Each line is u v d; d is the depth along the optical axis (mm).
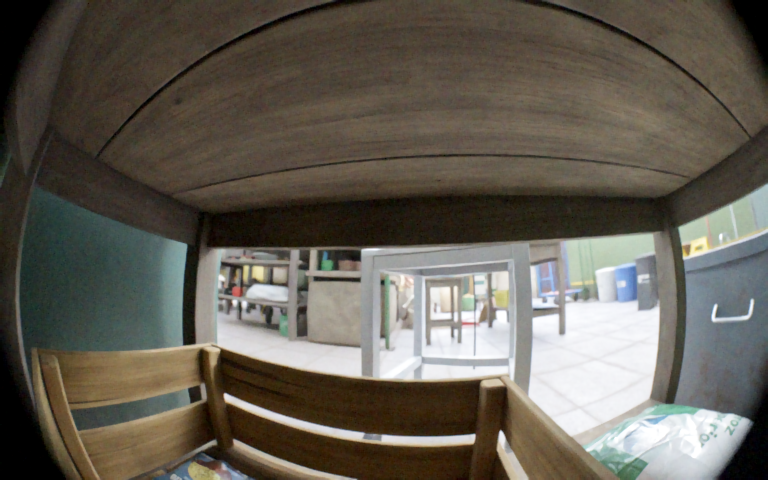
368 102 159
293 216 361
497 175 266
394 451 203
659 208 262
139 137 139
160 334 302
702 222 943
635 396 336
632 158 179
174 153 184
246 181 274
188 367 211
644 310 1296
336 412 227
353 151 224
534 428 114
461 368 1102
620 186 253
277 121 171
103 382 72
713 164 106
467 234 316
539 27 82
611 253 2798
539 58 103
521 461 111
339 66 124
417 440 481
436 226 325
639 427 102
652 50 54
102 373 76
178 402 284
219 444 196
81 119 69
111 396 74
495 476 146
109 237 211
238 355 260
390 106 164
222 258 2036
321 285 1785
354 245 334
